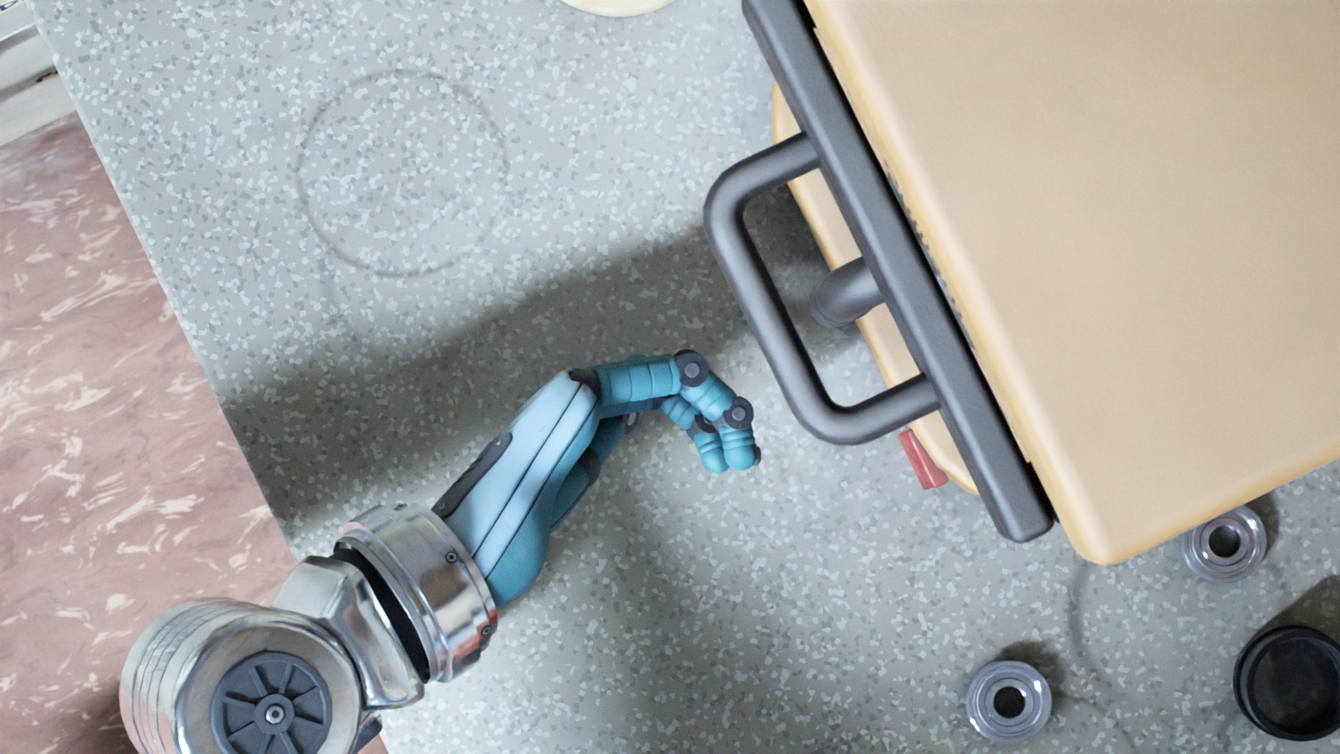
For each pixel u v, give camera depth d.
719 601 1.230
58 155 2.155
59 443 2.152
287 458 1.236
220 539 2.148
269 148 1.238
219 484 2.149
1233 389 0.876
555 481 1.111
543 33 1.235
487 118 1.235
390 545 1.081
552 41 1.235
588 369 1.128
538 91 1.235
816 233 1.190
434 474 1.234
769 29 0.924
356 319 1.236
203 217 1.238
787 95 0.946
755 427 1.231
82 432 2.152
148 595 2.149
